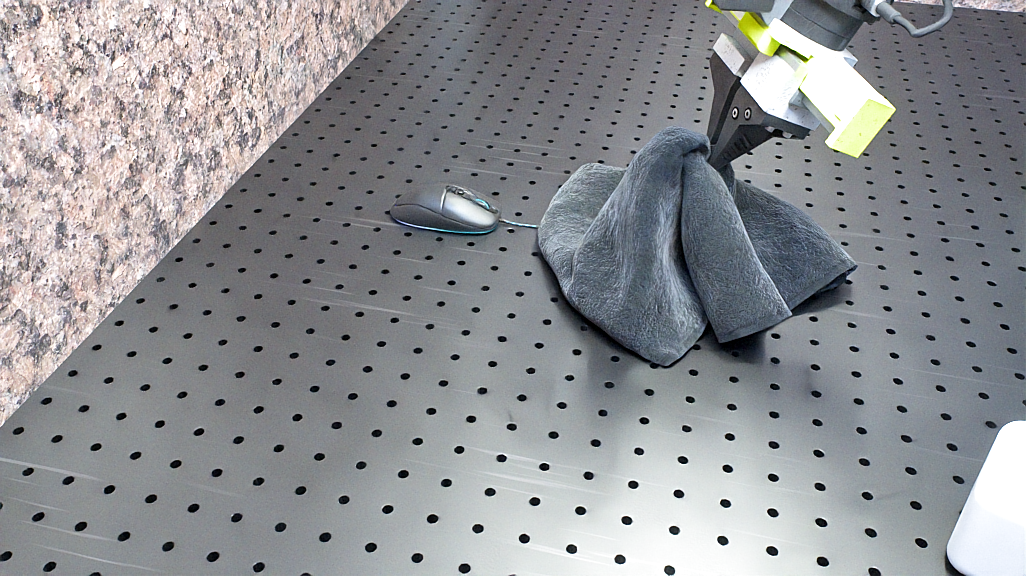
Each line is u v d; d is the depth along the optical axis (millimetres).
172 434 513
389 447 507
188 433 514
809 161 779
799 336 589
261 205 706
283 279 630
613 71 918
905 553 456
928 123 835
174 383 546
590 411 532
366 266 644
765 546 458
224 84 693
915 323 602
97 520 465
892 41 990
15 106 488
